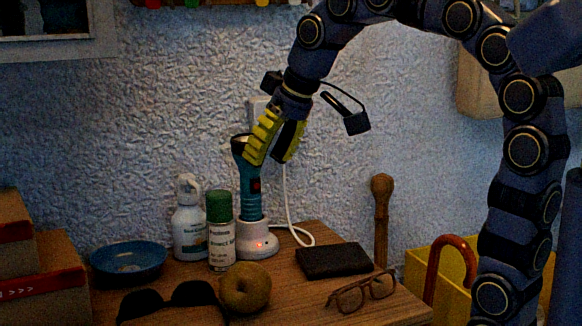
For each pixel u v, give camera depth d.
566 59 0.714
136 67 1.242
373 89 1.514
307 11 1.377
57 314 1.087
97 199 1.281
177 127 1.315
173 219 1.302
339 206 1.565
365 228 1.624
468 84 1.547
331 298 1.183
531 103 0.804
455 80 1.622
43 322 1.080
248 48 1.338
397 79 1.537
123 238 1.330
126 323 1.136
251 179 1.311
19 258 1.046
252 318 1.174
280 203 1.485
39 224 1.242
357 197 1.583
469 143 1.707
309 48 0.940
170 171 1.335
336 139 1.505
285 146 1.036
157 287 1.237
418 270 1.645
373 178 1.551
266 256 1.353
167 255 1.265
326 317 1.193
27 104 1.169
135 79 1.248
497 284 0.863
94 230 1.297
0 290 1.029
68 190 1.249
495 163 1.775
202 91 1.318
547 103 0.806
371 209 1.615
